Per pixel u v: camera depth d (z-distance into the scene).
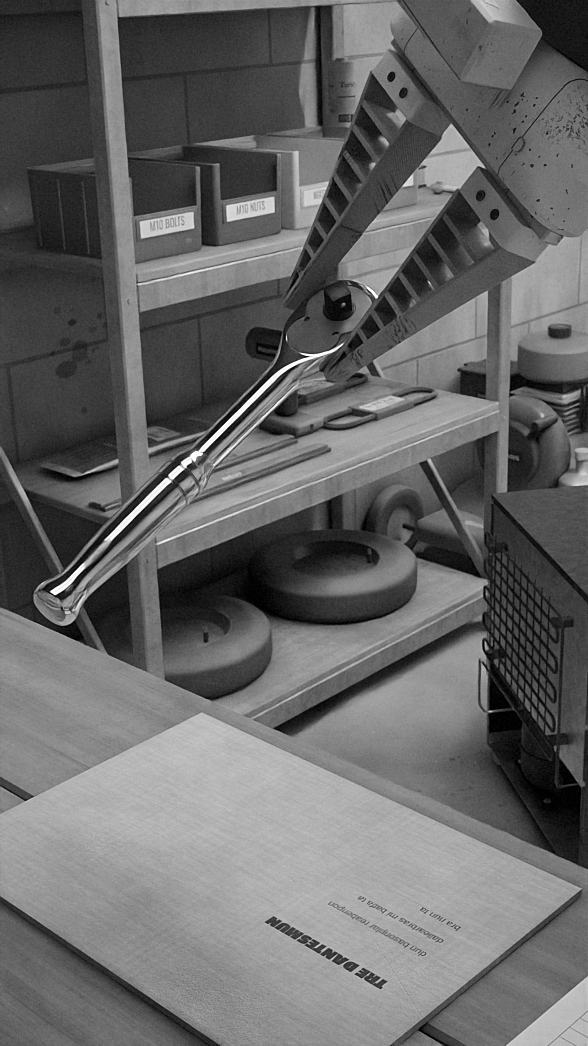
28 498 2.555
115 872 0.665
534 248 0.564
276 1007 0.575
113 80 1.918
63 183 2.130
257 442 2.577
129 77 2.506
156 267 2.059
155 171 2.199
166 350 2.717
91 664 0.876
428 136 0.614
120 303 2.017
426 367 3.326
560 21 0.535
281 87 2.781
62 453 2.553
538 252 0.567
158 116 2.574
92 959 0.608
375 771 2.460
